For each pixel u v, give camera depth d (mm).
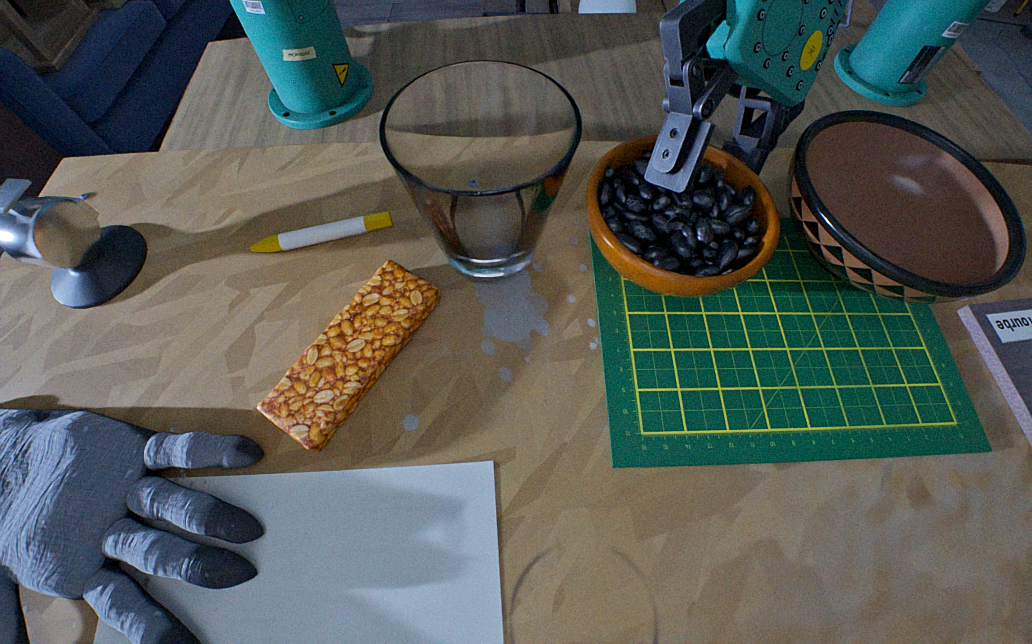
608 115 467
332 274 277
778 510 216
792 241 290
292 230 293
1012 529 209
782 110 250
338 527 211
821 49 226
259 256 284
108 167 323
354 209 302
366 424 235
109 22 1154
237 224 296
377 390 243
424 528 212
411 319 248
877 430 231
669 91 219
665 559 206
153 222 297
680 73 205
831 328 260
